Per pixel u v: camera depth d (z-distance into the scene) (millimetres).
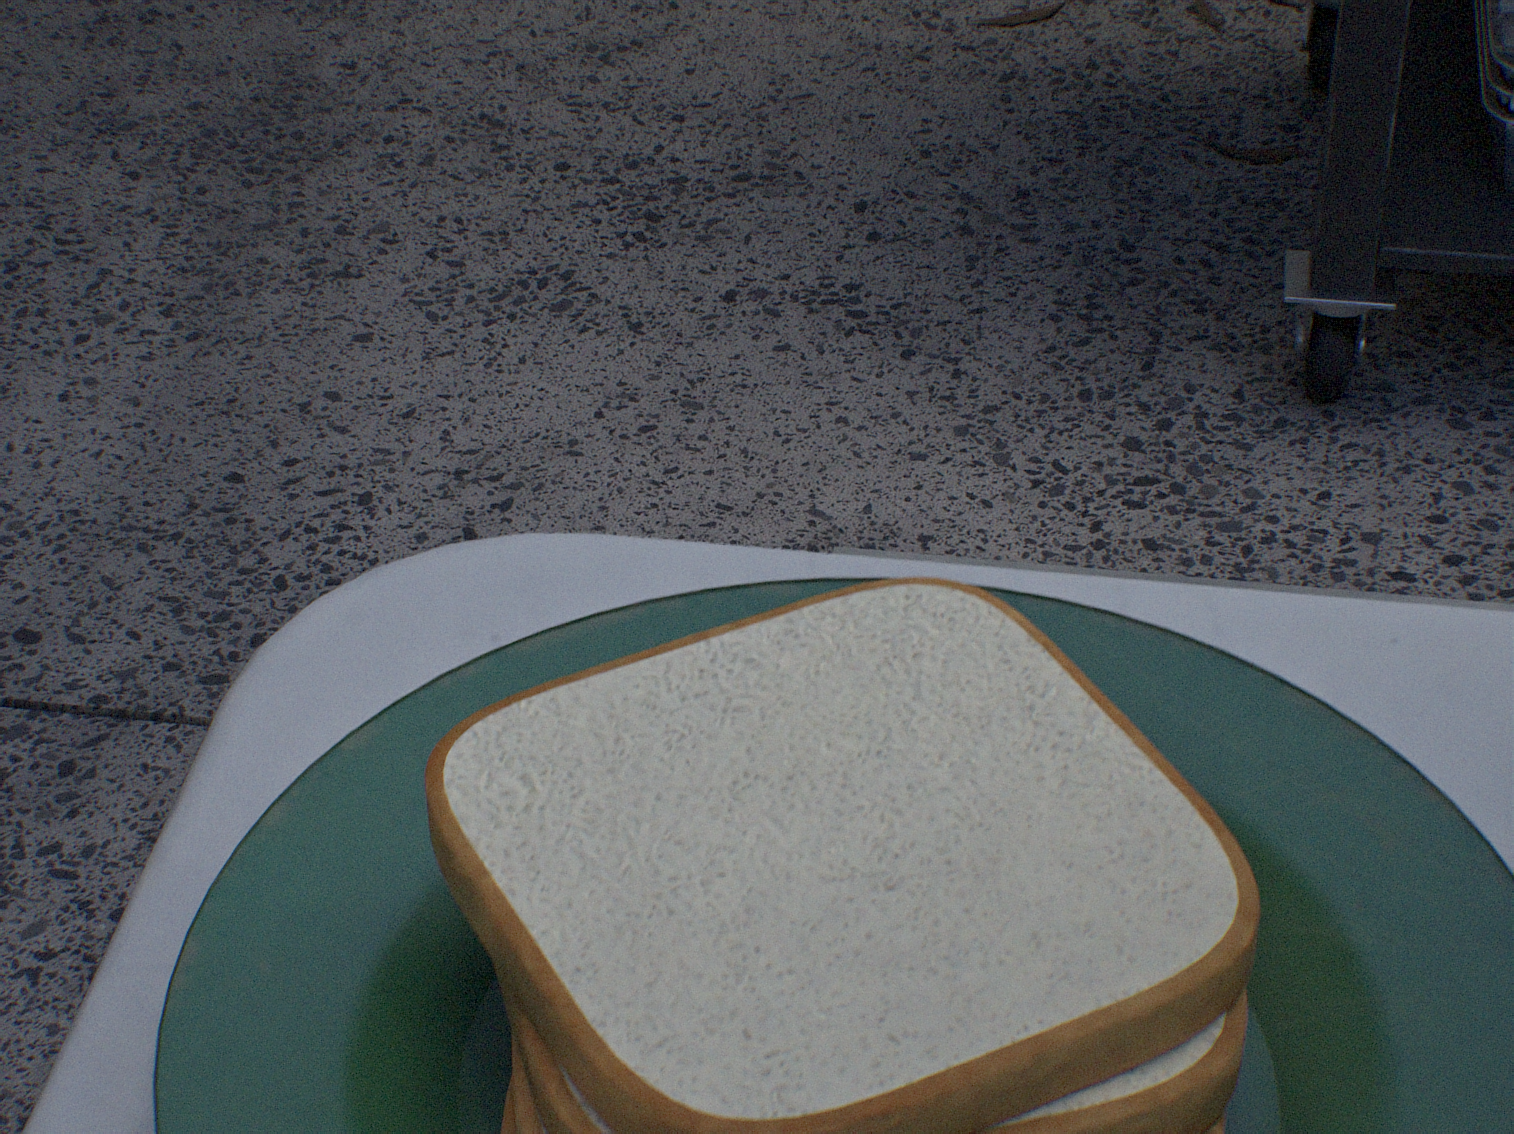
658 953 456
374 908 519
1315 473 1939
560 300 2117
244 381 2038
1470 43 2122
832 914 463
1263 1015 512
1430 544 1877
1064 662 512
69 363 2057
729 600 580
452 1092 500
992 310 2101
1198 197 2224
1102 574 1854
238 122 2330
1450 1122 476
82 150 2296
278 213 2217
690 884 468
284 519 1910
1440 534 1885
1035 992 449
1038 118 2323
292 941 510
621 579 620
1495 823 557
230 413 2007
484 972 521
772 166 2267
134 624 1824
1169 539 1884
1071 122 2317
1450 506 1909
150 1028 519
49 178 2262
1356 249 1904
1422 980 501
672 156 2280
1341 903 518
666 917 463
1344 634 603
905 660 512
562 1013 447
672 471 1948
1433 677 592
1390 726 580
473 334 2082
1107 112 2329
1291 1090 497
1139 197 2224
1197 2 2470
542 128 2317
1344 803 535
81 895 1633
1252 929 460
